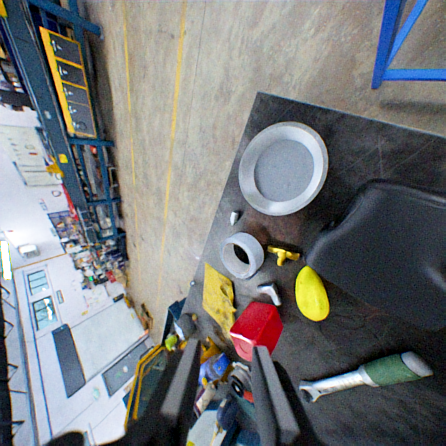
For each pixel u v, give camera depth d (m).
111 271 6.653
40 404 5.420
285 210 0.261
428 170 0.174
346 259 0.174
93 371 6.344
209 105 1.355
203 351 0.790
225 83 1.197
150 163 2.395
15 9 1.776
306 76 0.865
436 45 0.588
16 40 1.885
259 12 0.924
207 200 1.743
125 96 2.310
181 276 2.863
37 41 1.964
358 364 0.289
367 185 0.161
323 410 0.380
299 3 0.801
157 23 1.481
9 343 6.285
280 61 0.925
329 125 0.219
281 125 0.226
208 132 1.450
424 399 0.237
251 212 0.352
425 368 0.208
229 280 0.479
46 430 5.083
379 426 0.297
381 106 0.719
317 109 0.222
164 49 1.517
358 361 0.288
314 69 0.835
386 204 0.146
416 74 0.563
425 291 0.140
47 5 1.848
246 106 1.140
